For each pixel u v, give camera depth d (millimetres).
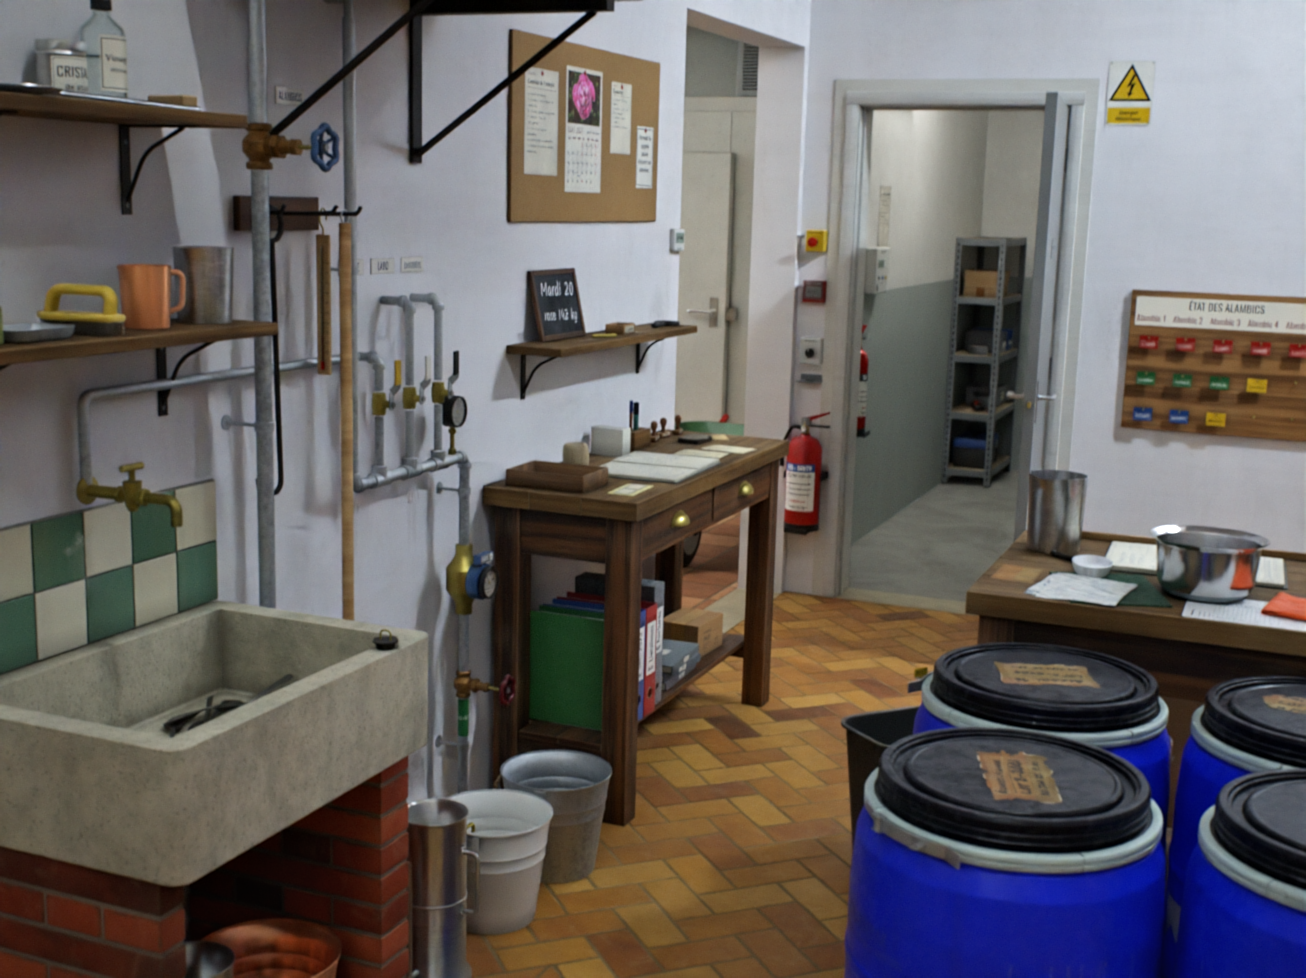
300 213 3205
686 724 5039
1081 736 2753
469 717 4245
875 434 8000
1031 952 2241
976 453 9531
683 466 4491
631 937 3576
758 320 6605
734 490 4772
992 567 3487
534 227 4315
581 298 4636
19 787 2452
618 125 4726
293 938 3051
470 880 3526
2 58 2541
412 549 3882
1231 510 6029
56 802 2425
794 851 4075
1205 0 5776
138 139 2849
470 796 3732
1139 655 3182
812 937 3601
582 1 3459
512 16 4085
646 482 4300
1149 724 2824
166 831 2347
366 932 3031
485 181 4039
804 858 4037
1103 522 6227
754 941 3573
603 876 3892
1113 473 6181
